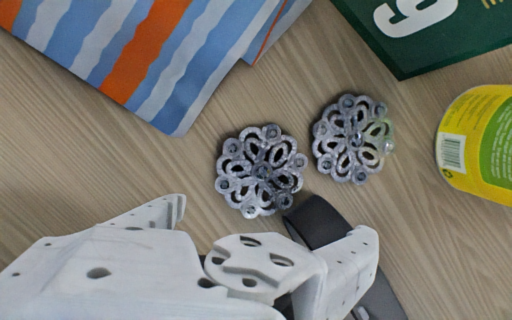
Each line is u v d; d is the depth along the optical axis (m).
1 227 0.207
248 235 0.094
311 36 0.228
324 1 0.226
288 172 0.234
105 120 0.209
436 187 0.268
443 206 0.272
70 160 0.209
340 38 0.233
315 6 0.226
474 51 0.201
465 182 0.247
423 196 0.267
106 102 0.208
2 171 0.202
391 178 0.258
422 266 0.277
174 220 0.155
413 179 0.263
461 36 0.197
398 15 0.208
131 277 0.073
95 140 0.210
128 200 0.220
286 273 0.079
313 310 0.094
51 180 0.208
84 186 0.213
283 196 0.236
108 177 0.215
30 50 0.195
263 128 0.225
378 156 0.247
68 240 0.097
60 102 0.203
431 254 0.277
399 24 0.212
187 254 0.082
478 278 0.291
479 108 0.234
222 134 0.226
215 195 0.231
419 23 0.205
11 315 0.068
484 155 0.222
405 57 0.228
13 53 0.194
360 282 0.118
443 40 0.205
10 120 0.199
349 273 0.110
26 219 0.209
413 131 0.256
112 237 0.086
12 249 0.210
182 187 0.226
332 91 0.238
